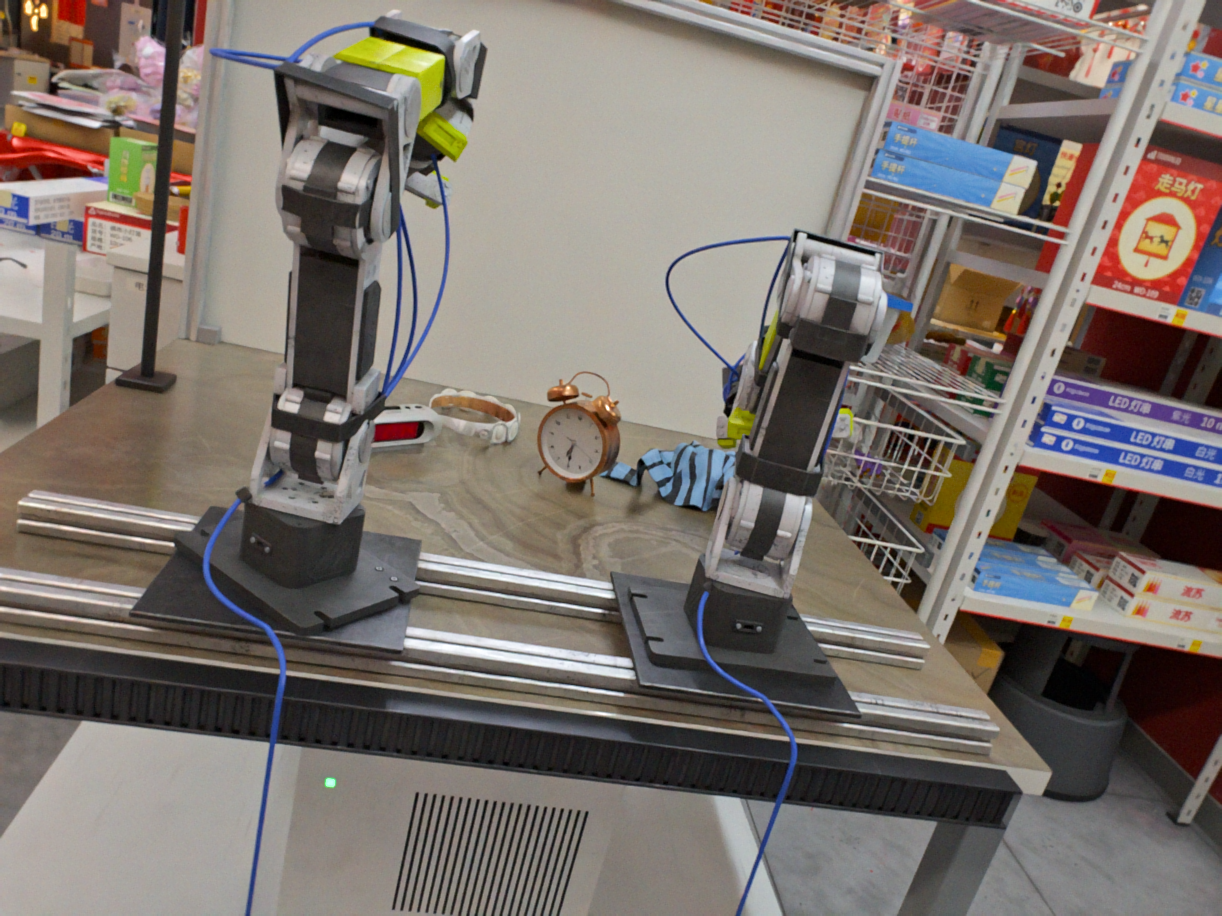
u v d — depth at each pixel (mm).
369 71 662
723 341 1604
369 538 877
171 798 1226
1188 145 1819
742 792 767
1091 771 2168
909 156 1630
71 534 810
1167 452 1870
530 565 988
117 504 833
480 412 1457
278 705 645
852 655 956
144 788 1231
